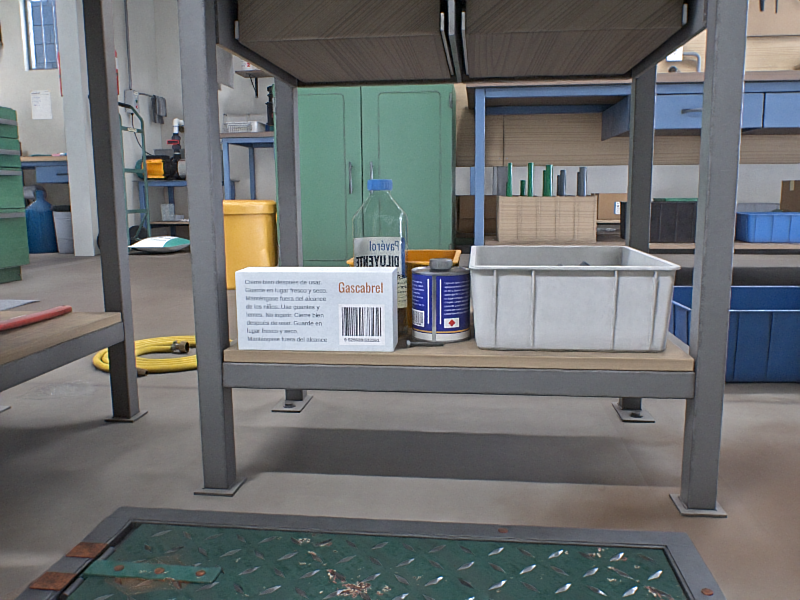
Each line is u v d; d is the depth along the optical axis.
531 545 0.833
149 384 1.553
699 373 0.880
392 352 0.929
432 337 0.981
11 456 1.127
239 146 5.830
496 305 0.918
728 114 0.828
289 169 1.332
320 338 0.939
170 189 5.887
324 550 0.826
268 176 5.841
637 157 1.254
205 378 0.960
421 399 1.425
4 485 1.014
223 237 0.958
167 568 0.781
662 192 5.488
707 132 0.843
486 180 5.635
